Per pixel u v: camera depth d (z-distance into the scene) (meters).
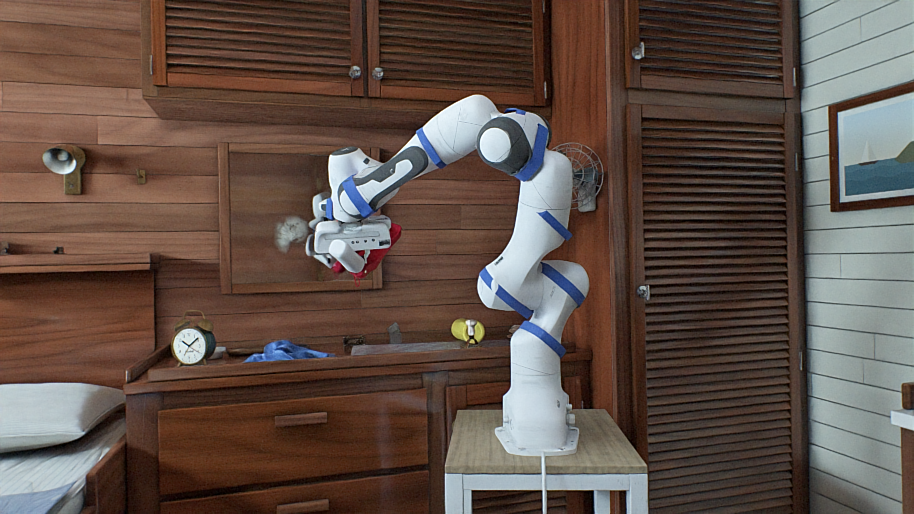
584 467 1.115
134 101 1.813
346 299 1.983
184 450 1.391
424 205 2.060
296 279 1.929
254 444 1.434
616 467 1.112
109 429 1.601
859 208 1.555
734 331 1.654
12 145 1.723
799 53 1.745
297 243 1.930
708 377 1.630
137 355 1.790
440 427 1.583
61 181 1.757
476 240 2.111
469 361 1.583
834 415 1.658
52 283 1.730
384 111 1.784
